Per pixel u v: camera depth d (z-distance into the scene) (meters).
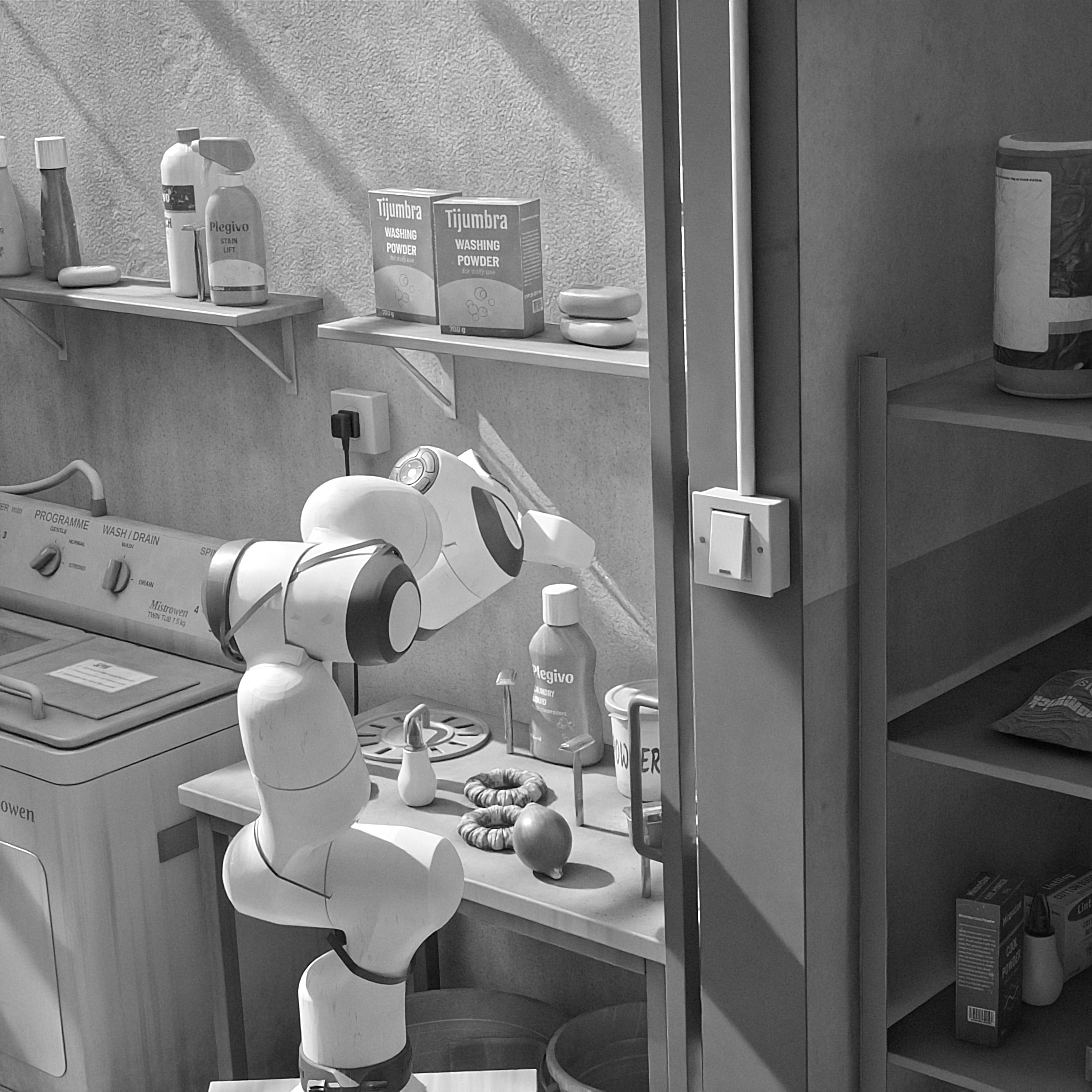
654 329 2.110
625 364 2.748
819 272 2.020
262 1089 2.648
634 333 2.842
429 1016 3.305
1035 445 2.365
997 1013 2.212
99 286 3.493
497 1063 3.270
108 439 3.718
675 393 2.122
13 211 3.601
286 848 2.299
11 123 3.693
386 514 2.275
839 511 2.102
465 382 3.165
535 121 2.974
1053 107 2.291
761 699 2.128
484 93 3.020
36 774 3.095
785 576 2.066
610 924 2.575
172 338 3.554
